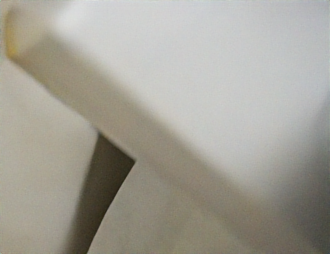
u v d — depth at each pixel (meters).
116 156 0.088
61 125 0.084
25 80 0.082
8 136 0.081
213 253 0.057
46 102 0.083
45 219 0.084
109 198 0.088
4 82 0.081
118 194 0.075
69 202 0.085
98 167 0.087
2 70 0.081
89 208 0.087
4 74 0.081
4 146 0.081
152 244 0.061
